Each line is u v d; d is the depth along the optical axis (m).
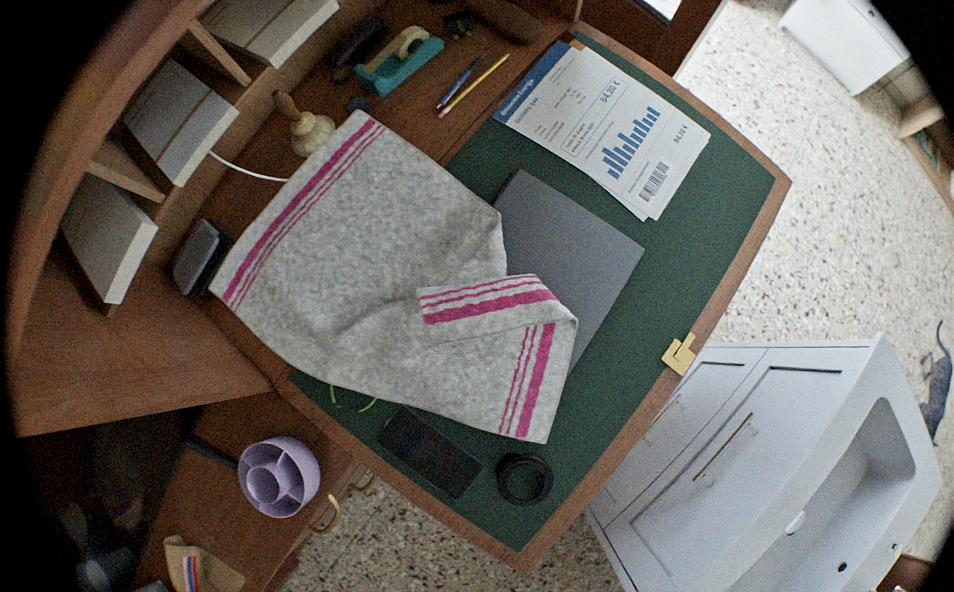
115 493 0.455
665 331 0.646
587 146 0.653
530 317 0.604
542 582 1.368
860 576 0.512
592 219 0.628
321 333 0.620
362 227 0.648
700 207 0.653
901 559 0.622
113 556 0.497
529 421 0.614
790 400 0.700
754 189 0.655
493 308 0.595
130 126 0.367
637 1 0.788
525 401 0.615
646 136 0.654
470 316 0.595
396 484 0.639
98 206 0.351
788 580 0.635
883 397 0.526
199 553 0.686
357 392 0.643
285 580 1.193
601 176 0.651
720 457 0.771
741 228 0.652
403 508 1.378
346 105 0.624
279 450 0.690
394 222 0.648
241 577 0.687
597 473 0.639
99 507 0.418
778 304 1.402
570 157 0.652
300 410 0.642
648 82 0.661
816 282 1.405
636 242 0.651
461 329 0.600
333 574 1.368
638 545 0.738
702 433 0.894
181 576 0.654
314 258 0.646
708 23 0.676
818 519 0.655
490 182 0.654
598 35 0.665
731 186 0.655
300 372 0.644
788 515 0.518
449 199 0.649
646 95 0.657
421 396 0.628
